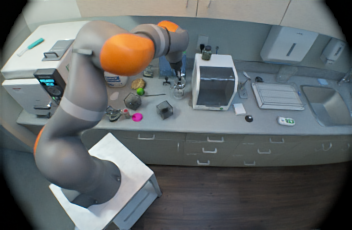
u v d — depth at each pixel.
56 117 0.454
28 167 1.667
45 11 0.956
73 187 0.498
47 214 1.404
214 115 1.082
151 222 1.444
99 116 0.491
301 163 1.613
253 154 1.375
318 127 1.044
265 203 1.549
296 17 0.671
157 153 1.404
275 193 1.605
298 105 1.150
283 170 1.751
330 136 1.092
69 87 0.434
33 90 0.779
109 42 0.394
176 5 0.671
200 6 0.671
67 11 0.975
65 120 0.443
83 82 0.438
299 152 1.345
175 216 1.481
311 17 0.657
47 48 0.807
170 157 1.479
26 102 0.868
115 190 0.788
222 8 0.673
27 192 1.502
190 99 1.155
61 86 0.759
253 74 1.337
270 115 1.094
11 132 0.965
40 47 0.816
